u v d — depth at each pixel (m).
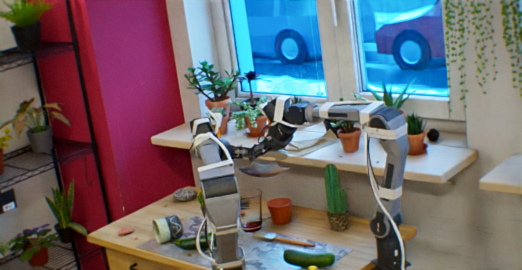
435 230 2.729
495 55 2.382
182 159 3.406
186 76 3.210
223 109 3.061
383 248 2.200
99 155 3.184
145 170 3.257
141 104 3.207
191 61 3.261
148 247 2.574
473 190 2.580
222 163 1.917
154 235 2.668
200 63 3.226
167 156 3.340
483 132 2.491
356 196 2.914
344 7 2.838
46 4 3.052
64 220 3.246
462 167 2.443
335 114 2.177
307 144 2.763
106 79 3.062
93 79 3.057
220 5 3.255
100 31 3.017
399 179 2.131
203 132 2.152
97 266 3.456
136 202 3.236
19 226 3.284
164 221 2.569
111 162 3.145
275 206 2.652
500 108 2.426
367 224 2.518
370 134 2.091
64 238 3.252
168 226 2.563
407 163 2.483
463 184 2.599
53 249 3.426
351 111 2.140
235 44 3.304
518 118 2.395
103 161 3.179
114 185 3.179
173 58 3.312
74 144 3.279
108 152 3.137
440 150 2.556
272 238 2.488
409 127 2.547
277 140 2.345
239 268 2.050
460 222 2.651
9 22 3.154
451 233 2.688
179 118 3.371
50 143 3.124
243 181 3.278
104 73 3.052
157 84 3.261
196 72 3.278
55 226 3.281
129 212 3.213
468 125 2.520
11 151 3.223
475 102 2.478
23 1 3.149
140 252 2.563
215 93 3.173
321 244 2.421
